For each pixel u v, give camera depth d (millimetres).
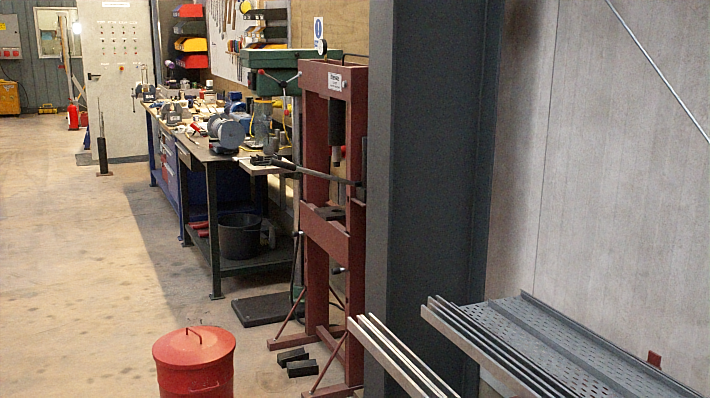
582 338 2011
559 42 2404
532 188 2632
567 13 2351
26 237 5179
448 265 2662
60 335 3582
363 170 2680
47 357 3348
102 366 3267
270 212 5560
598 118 2265
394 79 2249
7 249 4905
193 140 4345
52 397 2995
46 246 4979
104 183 6909
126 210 5941
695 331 1988
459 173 2570
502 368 1757
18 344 3478
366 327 2018
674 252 2029
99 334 3598
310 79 3034
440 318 2050
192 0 7468
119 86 7530
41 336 3568
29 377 3160
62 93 12053
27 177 7133
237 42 5479
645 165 2098
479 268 2651
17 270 4499
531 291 2703
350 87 2617
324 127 3243
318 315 3503
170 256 4797
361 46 3387
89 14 7176
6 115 11663
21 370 3222
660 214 2064
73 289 4193
